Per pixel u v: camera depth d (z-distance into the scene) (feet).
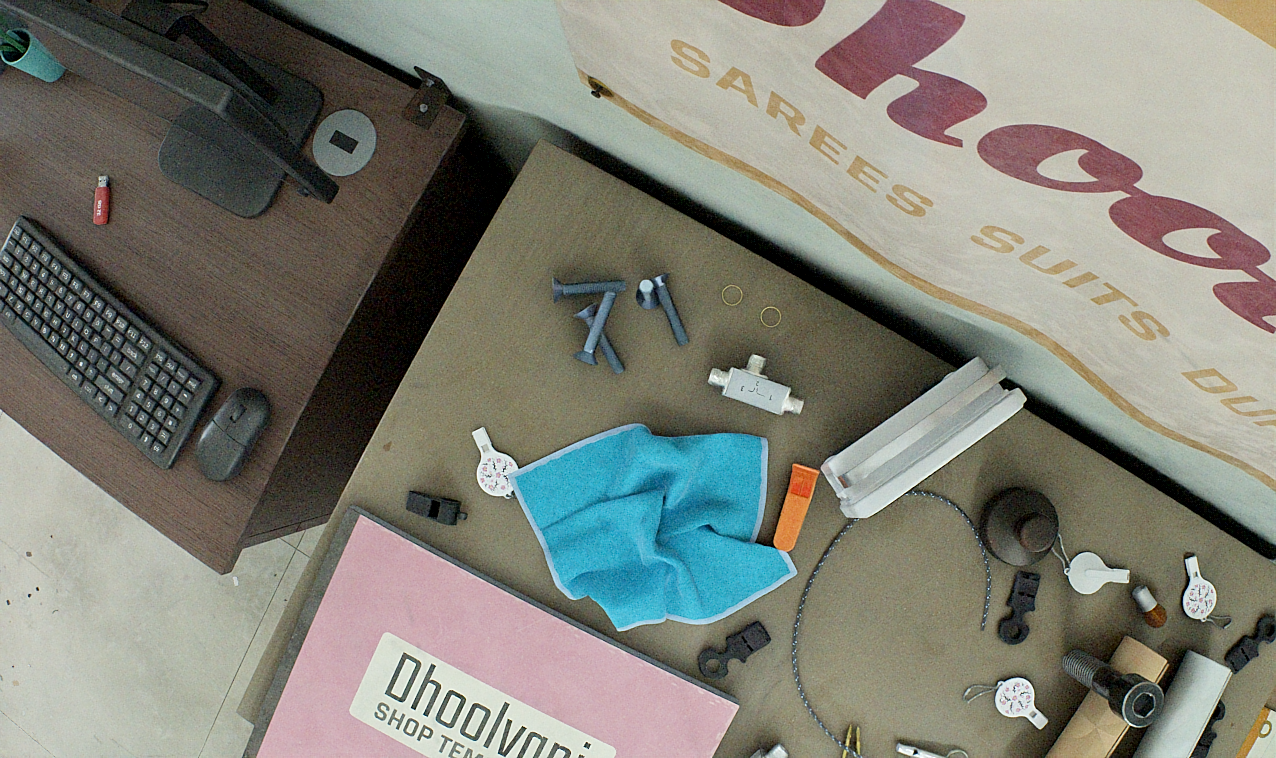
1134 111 0.900
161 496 2.929
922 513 2.524
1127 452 2.599
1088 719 2.376
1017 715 2.480
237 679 5.361
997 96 1.022
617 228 2.566
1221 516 2.647
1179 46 0.753
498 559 2.542
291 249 2.948
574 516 2.527
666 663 2.523
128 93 2.376
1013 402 2.116
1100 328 1.633
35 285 2.888
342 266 2.942
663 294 2.504
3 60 2.746
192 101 1.867
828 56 1.178
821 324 2.547
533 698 2.468
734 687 2.518
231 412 2.828
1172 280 1.262
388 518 2.551
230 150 2.486
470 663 2.475
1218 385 1.467
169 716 5.360
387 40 2.673
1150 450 2.408
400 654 2.479
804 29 1.152
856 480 2.108
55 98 2.988
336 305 2.938
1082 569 2.493
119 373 2.873
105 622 5.389
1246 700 2.483
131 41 1.858
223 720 5.353
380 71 2.964
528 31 1.900
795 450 2.536
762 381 2.464
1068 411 2.549
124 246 2.961
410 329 3.682
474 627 2.478
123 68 1.887
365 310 3.103
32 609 5.401
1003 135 1.116
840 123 1.383
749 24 1.269
